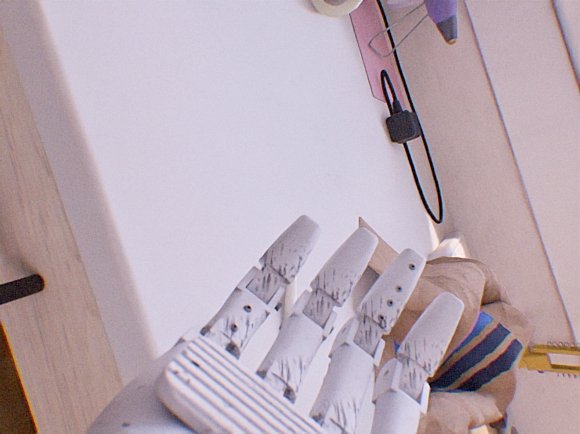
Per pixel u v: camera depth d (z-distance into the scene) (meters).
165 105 0.206
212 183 0.219
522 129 0.615
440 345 0.148
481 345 0.381
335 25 0.456
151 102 0.199
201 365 0.071
